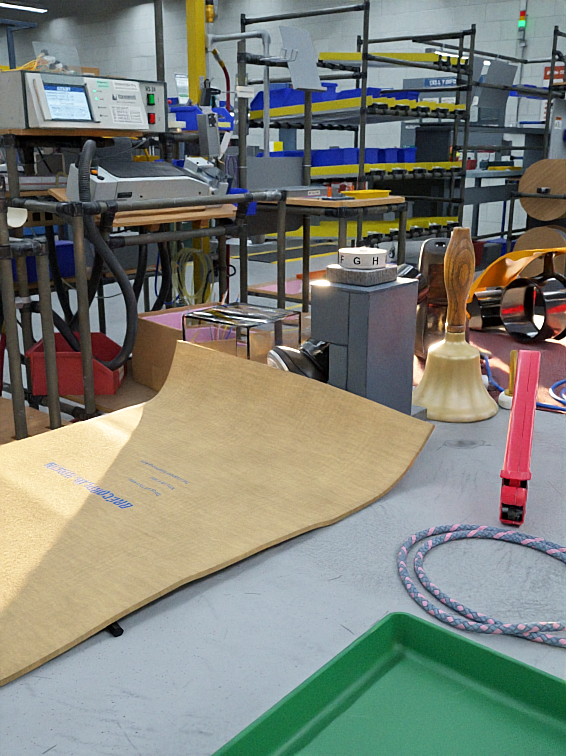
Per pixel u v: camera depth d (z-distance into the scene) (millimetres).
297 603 399
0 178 1694
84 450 587
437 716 317
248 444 596
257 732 286
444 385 669
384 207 2703
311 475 542
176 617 387
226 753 273
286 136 9075
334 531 474
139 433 622
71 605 385
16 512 488
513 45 8821
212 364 674
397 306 589
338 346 584
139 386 2275
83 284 1999
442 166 4751
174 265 3580
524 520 490
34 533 462
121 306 5412
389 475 531
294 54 2822
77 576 413
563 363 843
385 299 574
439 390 671
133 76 12896
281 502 503
